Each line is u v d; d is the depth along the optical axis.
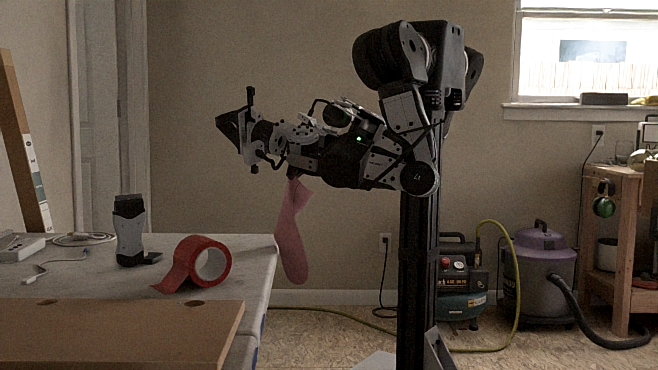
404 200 1.219
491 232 3.443
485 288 2.964
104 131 3.175
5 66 1.632
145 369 0.790
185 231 3.383
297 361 2.673
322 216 3.399
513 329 2.863
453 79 1.169
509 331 3.072
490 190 3.413
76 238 1.569
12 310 0.978
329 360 2.688
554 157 3.402
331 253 3.427
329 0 3.254
